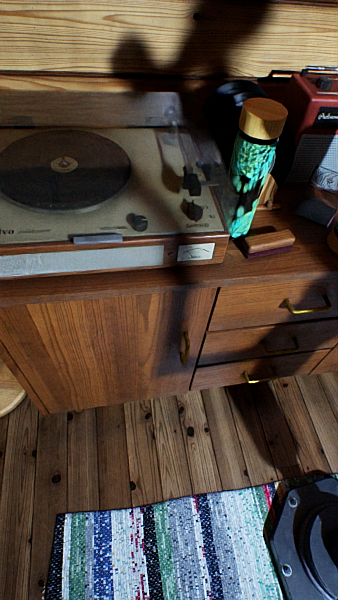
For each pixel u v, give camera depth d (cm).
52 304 59.2
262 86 79.0
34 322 62.4
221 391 126.4
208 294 65.6
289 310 70.9
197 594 91.8
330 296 74.9
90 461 108.5
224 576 94.6
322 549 91.1
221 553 97.5
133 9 63.4
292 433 119.9
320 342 94.4
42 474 105.1
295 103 68.0
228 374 100.9
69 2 61.0
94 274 58.6
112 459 109.5
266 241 63.2
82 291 56.4
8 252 50.0
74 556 94.0
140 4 63.1
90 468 107.4
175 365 88.9
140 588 91.4
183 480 107.9
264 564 97.0
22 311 59.2
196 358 87.8
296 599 89.6
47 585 89.9
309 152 71.6
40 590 89.6
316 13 69.3
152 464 109.7
